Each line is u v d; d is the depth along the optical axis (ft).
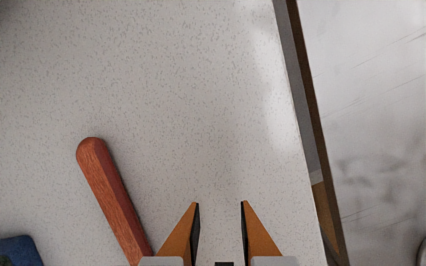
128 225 0.579
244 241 0.392
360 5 1.006
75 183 0.628
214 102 0.531
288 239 0.611
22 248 0.658
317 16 1.033
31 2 0.510
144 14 0.494
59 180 0.631
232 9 0.475
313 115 1.258
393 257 1.327
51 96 0.566
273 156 0.553
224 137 0.552
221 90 0.522
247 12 0.474
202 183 0.591
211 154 0.567
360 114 1.130
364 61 1.064
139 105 0.550
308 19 1.040
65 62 0.539
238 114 0.533
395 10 0.998
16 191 0.655
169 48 0.508
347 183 1.232
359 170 1.207
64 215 0.662
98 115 0.568
